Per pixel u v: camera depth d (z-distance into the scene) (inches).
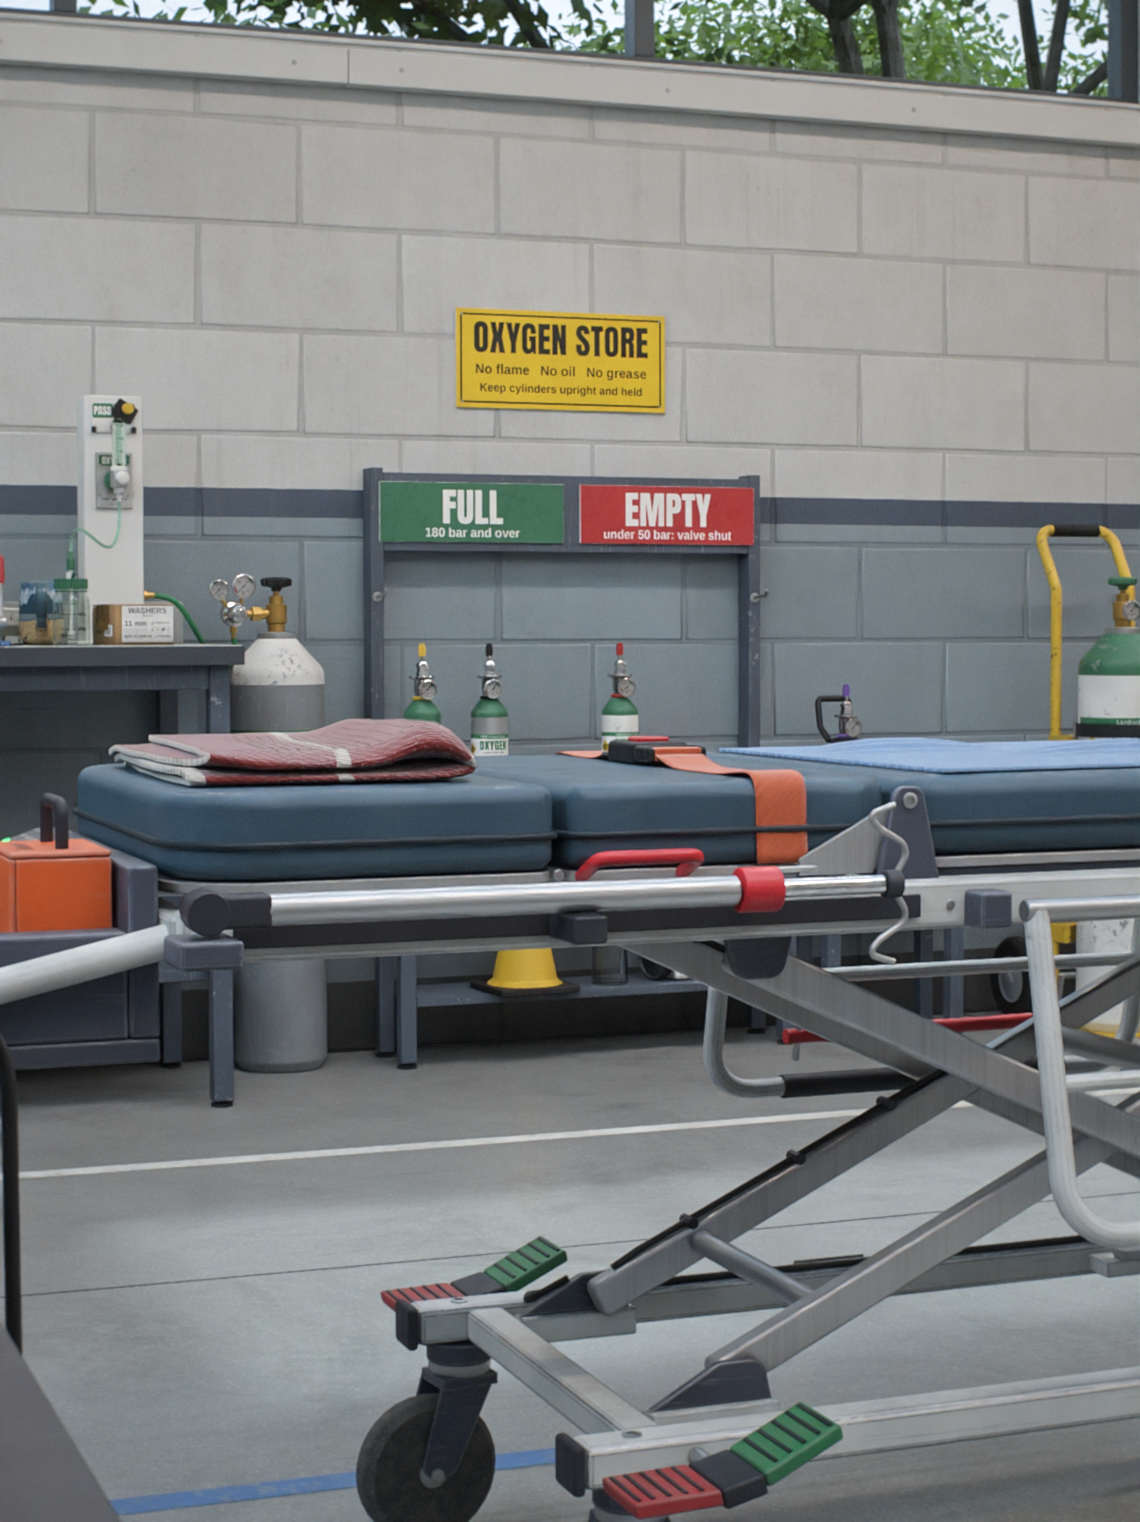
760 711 234.76
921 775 88.24
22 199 209.34
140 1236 154.45
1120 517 247.28
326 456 219.35
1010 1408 89.65
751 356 232.84
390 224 220.41
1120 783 90.38
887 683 239.15
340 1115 193.26
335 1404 120.69
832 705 237.24
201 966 75.55
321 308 218.61
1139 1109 95.49
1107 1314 136.01
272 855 79.63
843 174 235.33
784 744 235.77
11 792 211.22
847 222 235.69
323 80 215.72
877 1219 158.49
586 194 226.58
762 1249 150.93
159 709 212.55
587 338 226.92
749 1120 190.75
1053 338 243.84
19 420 210.08
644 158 228.37
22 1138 184.44
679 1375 125.32
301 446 218.54
